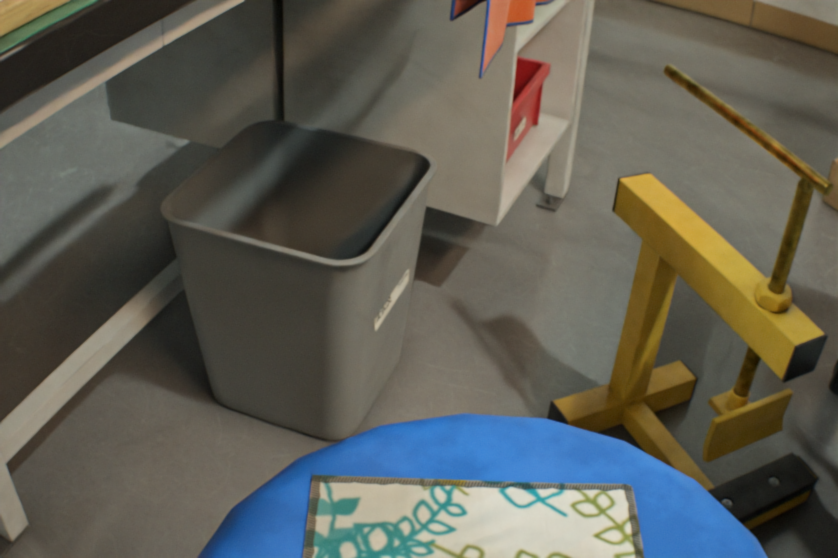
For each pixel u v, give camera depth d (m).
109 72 0.518
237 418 1.319
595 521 0.443
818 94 2.391
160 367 1.393
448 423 0.497
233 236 1.100
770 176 1.978
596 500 0.454
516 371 1.430
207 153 1.919
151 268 1.592
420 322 1.513
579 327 1.522
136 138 1.965
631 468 0.474
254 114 1.517
